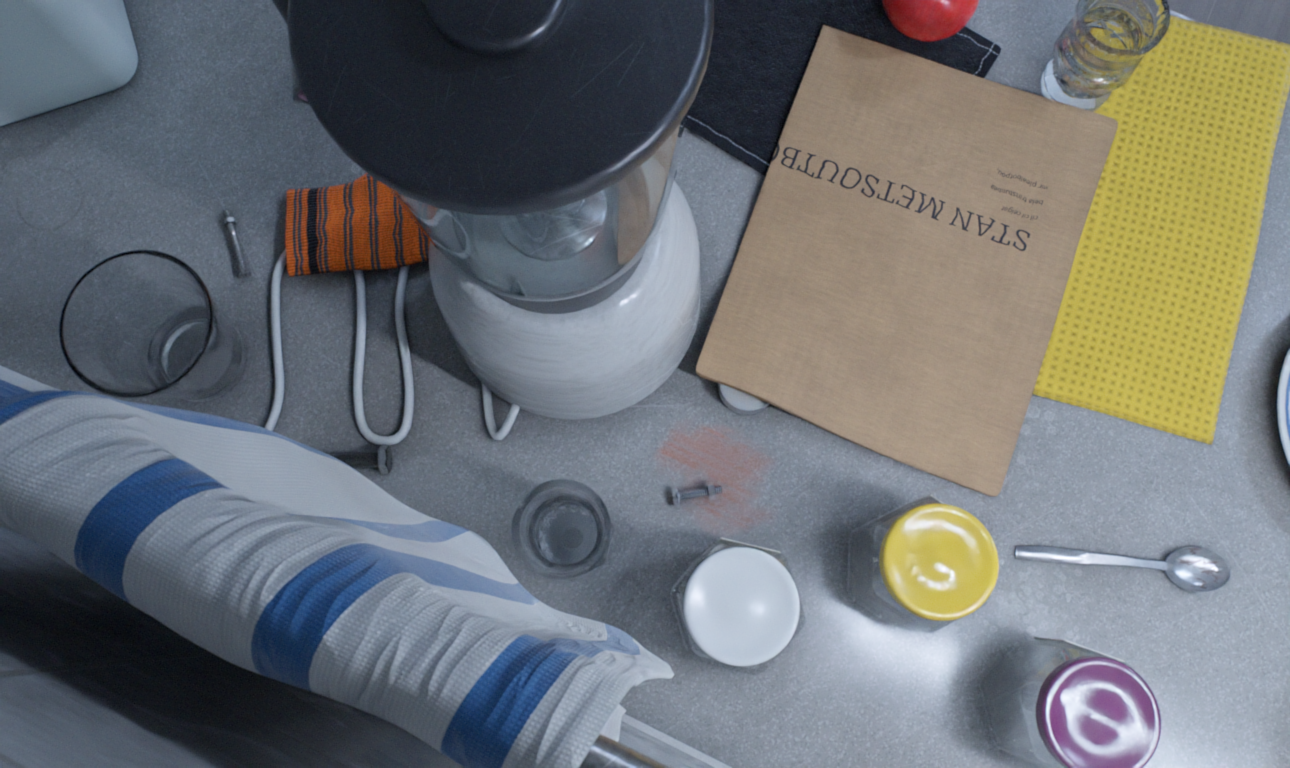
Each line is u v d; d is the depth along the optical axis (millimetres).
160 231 735
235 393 711
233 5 770
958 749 661
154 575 223
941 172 730
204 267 729
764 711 666
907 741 662
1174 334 710
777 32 757
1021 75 753
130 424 257
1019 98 739
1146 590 679
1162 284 717
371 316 721
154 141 749
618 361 597
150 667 283
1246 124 740
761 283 716
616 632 451
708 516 691
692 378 710
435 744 226
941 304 713
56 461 230
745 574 587
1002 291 712
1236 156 735
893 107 740
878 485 694
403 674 218
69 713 222
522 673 223
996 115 738
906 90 743
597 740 221
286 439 379
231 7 770
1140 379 704
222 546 226
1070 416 703
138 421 266
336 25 359
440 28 347
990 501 692
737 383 682
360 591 228
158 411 293
